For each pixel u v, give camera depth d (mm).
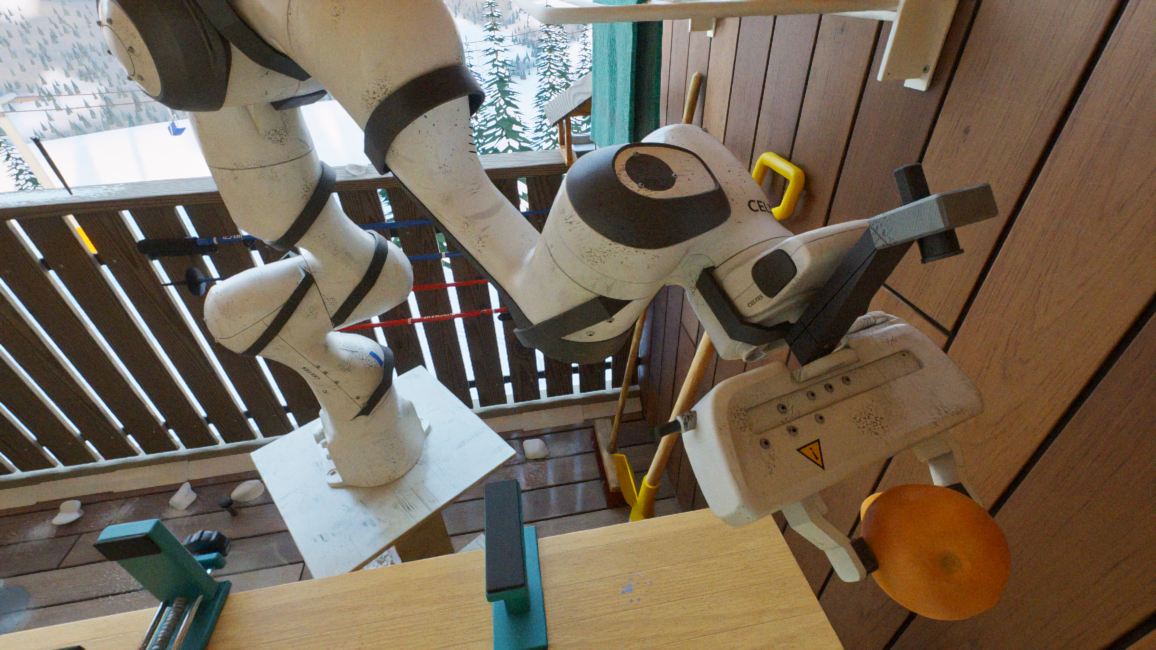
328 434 785
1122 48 357
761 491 260
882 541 261
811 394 299
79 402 1623
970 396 318
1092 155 383
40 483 1764
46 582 1510
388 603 587
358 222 1447
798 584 593
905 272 581
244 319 591
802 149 749
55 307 1433
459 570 618
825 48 671
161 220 1349
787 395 297
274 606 588
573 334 362
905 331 337
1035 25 411
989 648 530
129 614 585
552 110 1355
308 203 562
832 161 685
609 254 294
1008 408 475
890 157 583
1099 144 378
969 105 477
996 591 241
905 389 312
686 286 355
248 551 1577
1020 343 456
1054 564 450
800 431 283
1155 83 341
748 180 352
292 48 347
